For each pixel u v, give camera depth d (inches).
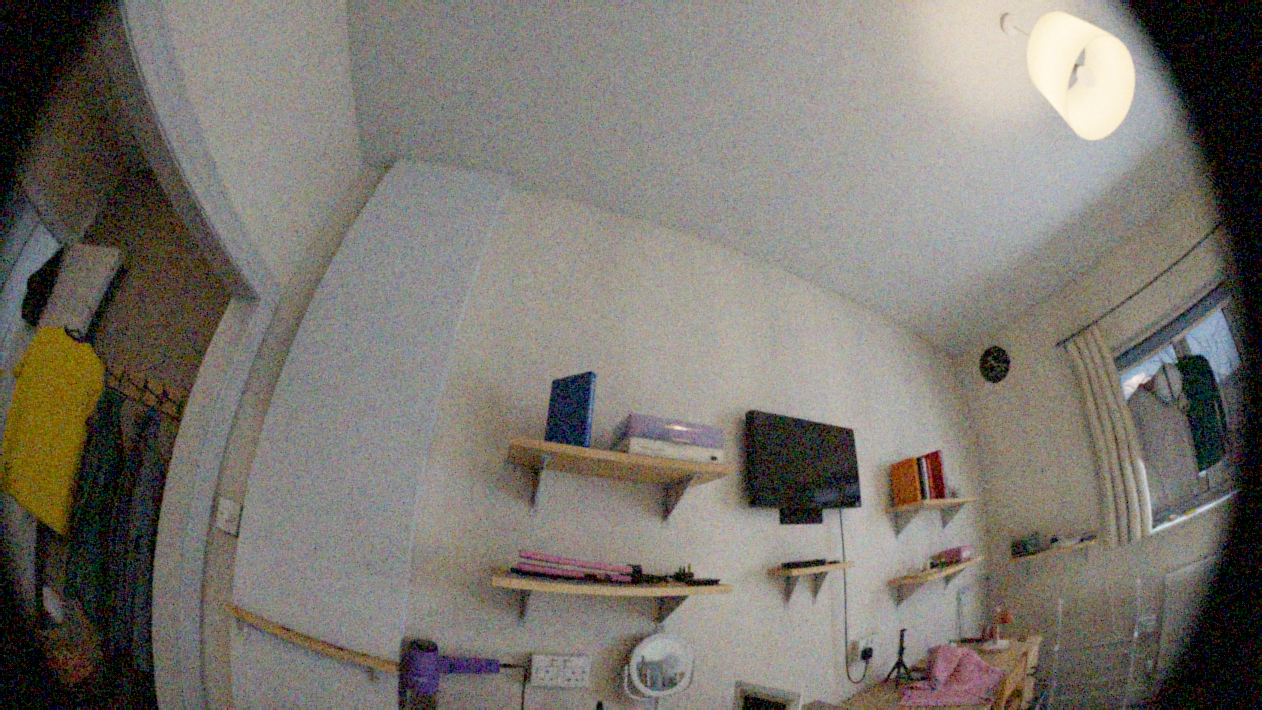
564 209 55.71
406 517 31.23
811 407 55.19
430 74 35.79
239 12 10.68
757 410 51.45
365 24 26.93
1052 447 49.08
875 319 73.05
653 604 36.98
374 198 43.67
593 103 41.35
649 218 59.64
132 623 11.04
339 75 30.80
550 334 46.29
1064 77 9.22
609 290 51.73
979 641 38.48
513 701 28.54
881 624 43.52
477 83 37.98
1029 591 44.11
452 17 28.92
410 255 42.03
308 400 31.77
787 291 64.69
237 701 15.72
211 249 23.01
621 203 57.17
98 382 18.53
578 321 48.24
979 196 39.84
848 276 65.49
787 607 40.79
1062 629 30.42
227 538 24.37
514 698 28.72
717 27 30.14
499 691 28.64
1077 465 40.89
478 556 33.99
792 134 41.69
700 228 60.52
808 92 35.39
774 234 59.36
